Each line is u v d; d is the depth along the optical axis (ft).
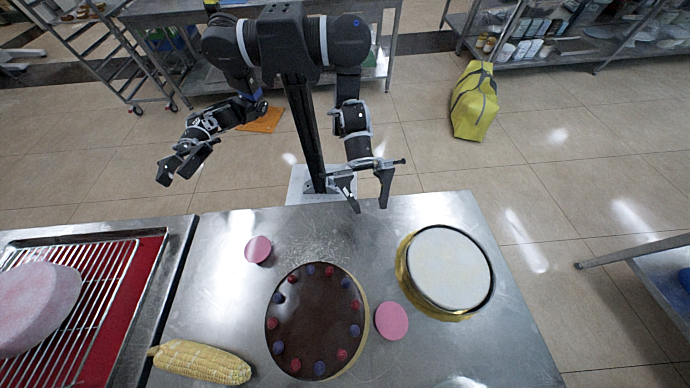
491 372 1.235
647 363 3.388
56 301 1.311
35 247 1.635
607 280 4.053
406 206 1.848
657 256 3.345
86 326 1.436
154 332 1.422
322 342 1.156
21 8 11.584
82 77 9.161
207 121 1.828
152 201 5.493
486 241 1.652
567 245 4.440
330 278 1.333
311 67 1.706
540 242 4.500
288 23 1.457
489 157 5.806
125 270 1.510
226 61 1.724
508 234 4.620
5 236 1.856
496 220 4.807
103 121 7.416
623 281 4.033
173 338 1.393
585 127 6.265
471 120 5.756
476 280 1.352
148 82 8.703
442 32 10.019
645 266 3.274
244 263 1.640
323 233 1.745
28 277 1.349
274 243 1.717
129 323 1.435
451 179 5.466
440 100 7.247
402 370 1.257
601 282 4.039
